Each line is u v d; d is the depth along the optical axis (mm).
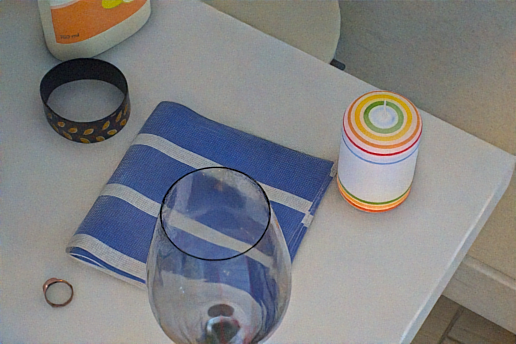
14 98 953
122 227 876
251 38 989
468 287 1795
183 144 919
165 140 917
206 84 963
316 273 870
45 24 945
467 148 931
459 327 1828
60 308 852
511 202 1611
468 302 1826
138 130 937
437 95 1534
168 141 917
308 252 879
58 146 928
